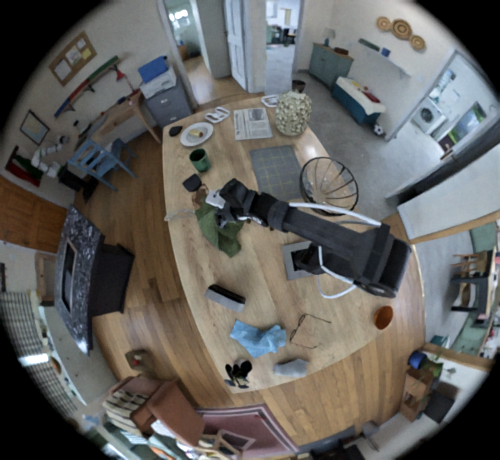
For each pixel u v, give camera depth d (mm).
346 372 1014
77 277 589
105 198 1530
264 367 483
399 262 161
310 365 478
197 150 626
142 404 438
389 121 1464
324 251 404
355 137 1696
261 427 799
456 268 1179
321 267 365
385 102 1325
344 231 220
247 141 734
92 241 656
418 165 1639
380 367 973
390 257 172
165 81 999
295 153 713
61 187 1224
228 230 601
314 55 1642
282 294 563
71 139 932
